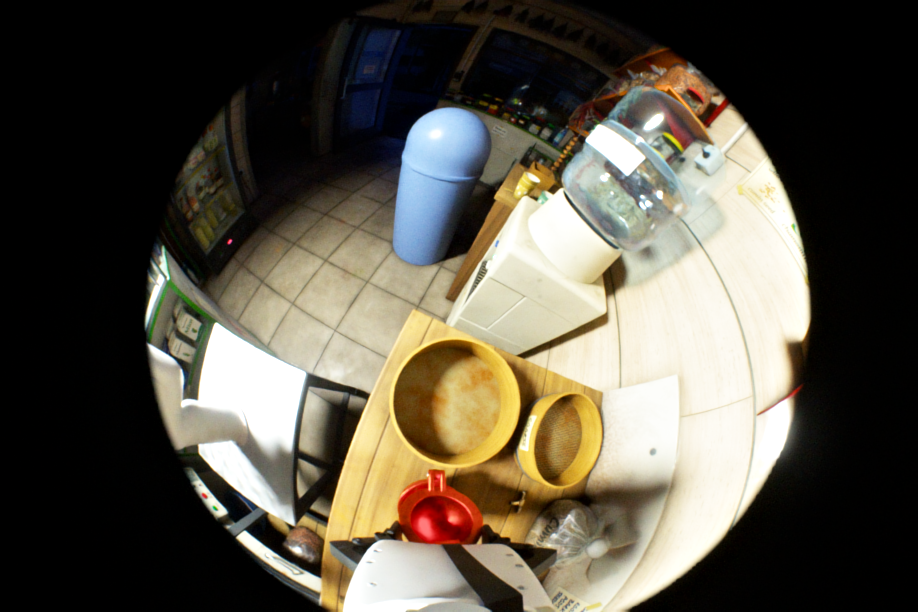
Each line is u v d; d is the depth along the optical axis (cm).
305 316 95.6
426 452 22.6
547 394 35.5
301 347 88.3
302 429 70.5
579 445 32.8
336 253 119.3
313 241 114.5
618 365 42.5
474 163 77.2
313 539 25.3
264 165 110.2
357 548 5.4
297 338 88.8
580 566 12.8
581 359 57.2
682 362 25.5
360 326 109.0
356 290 116.2
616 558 9.4
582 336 61.6
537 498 25.6
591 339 56.8
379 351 108.1
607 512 20.3
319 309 101.3
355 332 106.3
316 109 85.8
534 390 34.8
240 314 71.1
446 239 127.7
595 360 51.3
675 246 34.1
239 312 70.9
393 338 114.5
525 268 42.2
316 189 131.9
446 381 29.4
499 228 79.5
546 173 89.2
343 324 104.9
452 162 72.4
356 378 96.6
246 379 25.0
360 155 175.0
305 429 71.4
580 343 61.0
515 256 40.4
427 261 139.9
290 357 82.8
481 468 25.6
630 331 43.1
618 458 27.3
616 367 42.9
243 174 59.6
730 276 17.0
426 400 27.1
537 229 42.8
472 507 15.2
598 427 31.0
